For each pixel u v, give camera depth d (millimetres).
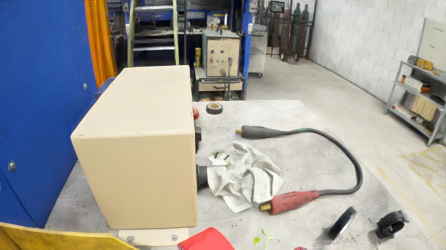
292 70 4656
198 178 404
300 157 578
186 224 370
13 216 299
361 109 3041
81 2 614
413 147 2155
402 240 330
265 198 401
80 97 660
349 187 475
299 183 491
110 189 303
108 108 319
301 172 525
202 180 410
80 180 457
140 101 344
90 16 2582
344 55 4345
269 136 648
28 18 355
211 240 260
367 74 3721
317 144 635
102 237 223
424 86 2280
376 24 3292
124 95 364
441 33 2001
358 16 3718
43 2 401
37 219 377
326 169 534
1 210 268
